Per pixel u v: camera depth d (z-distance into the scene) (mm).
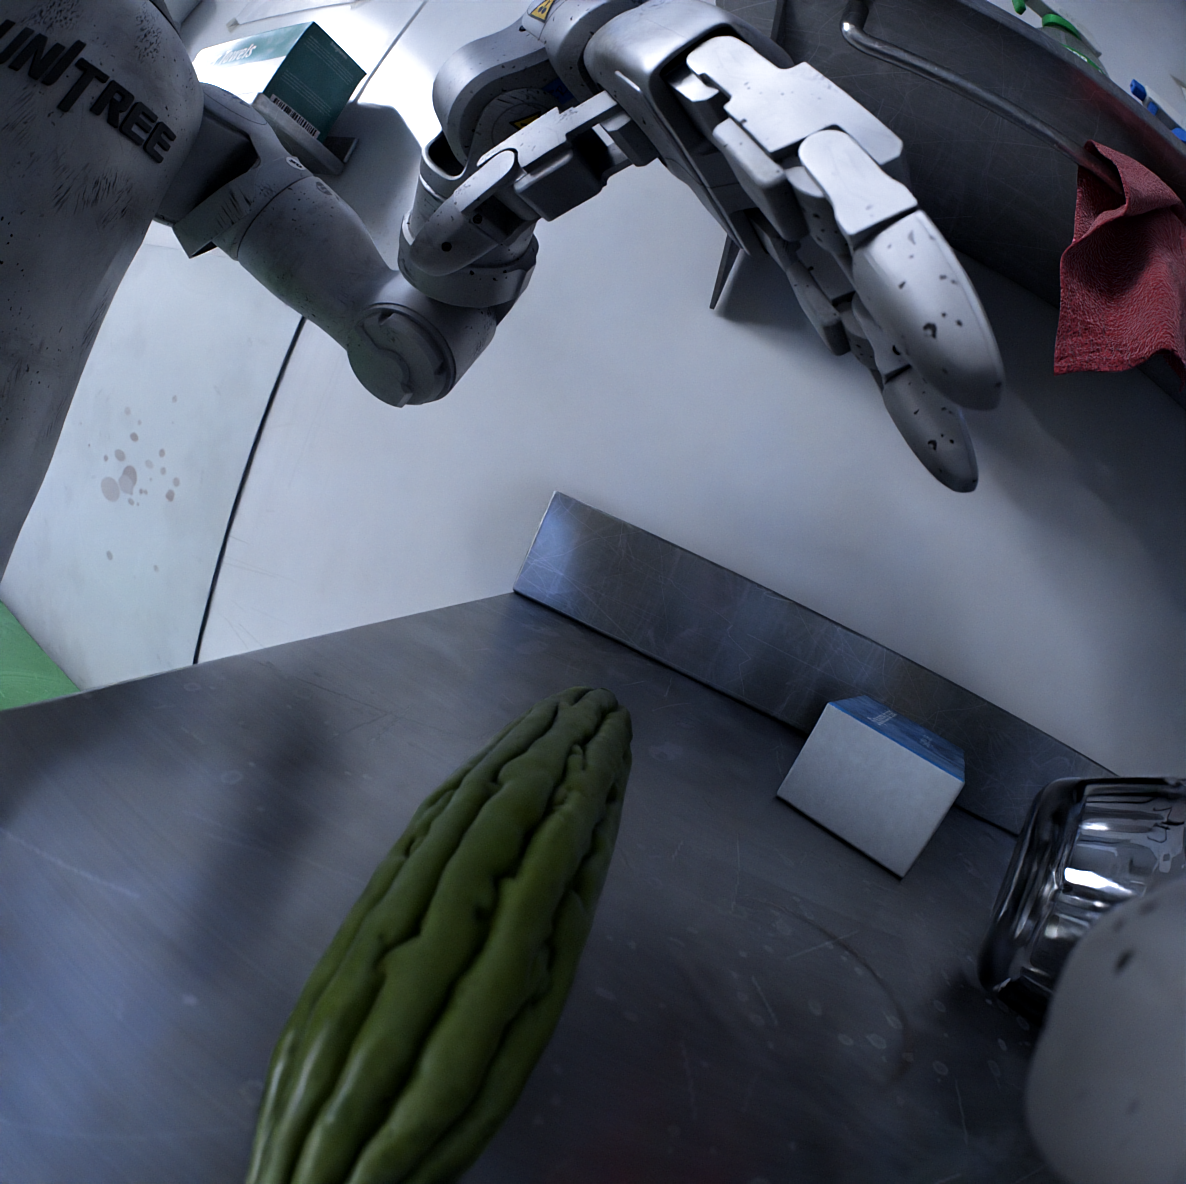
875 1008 121
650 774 220
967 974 147
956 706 356
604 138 397
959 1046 109
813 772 239
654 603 406
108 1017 53
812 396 381
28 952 53
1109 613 331
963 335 71
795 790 243
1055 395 330
